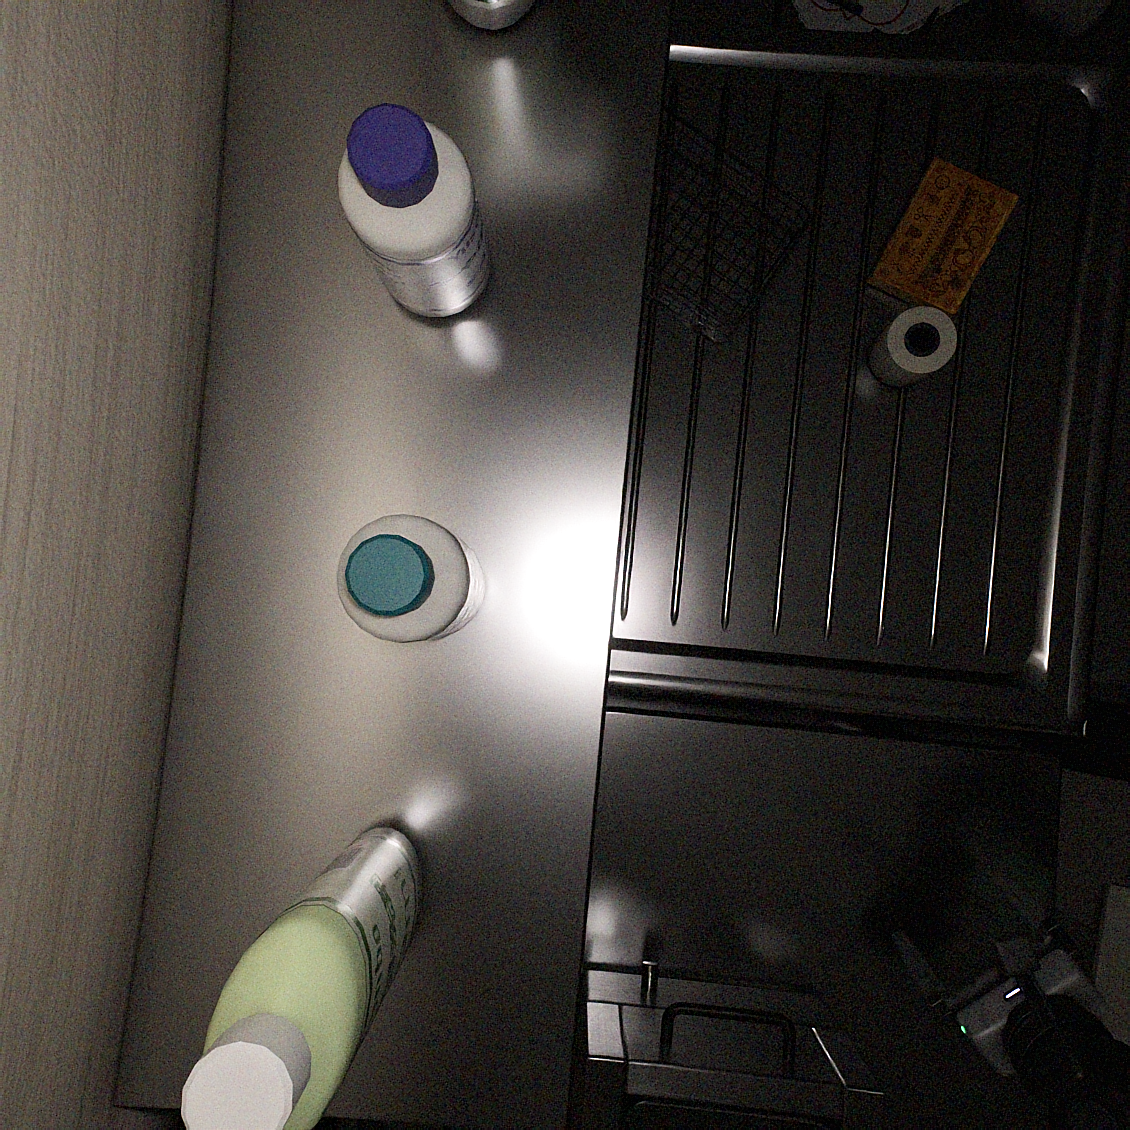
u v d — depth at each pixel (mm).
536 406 460
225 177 463
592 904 1028
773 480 1008
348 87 465
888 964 1026
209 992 452
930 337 961
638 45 465
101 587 386
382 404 460
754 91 1020
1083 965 1449
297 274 462
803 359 1009
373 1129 1021
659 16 465
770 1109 822
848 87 1020
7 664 330
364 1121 960
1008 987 876
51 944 381
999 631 1003
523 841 454
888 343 951
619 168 463
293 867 454
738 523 1007
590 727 455
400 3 466
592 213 463
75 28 344
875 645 1003
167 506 437
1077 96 1019
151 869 454
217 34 456
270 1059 279
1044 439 1009
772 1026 921
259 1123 278
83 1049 420
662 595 1004
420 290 419
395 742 455
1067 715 994
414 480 459
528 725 456
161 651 446
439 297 429
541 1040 451
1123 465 1905
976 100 1019
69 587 363
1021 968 810
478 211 401
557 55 465
